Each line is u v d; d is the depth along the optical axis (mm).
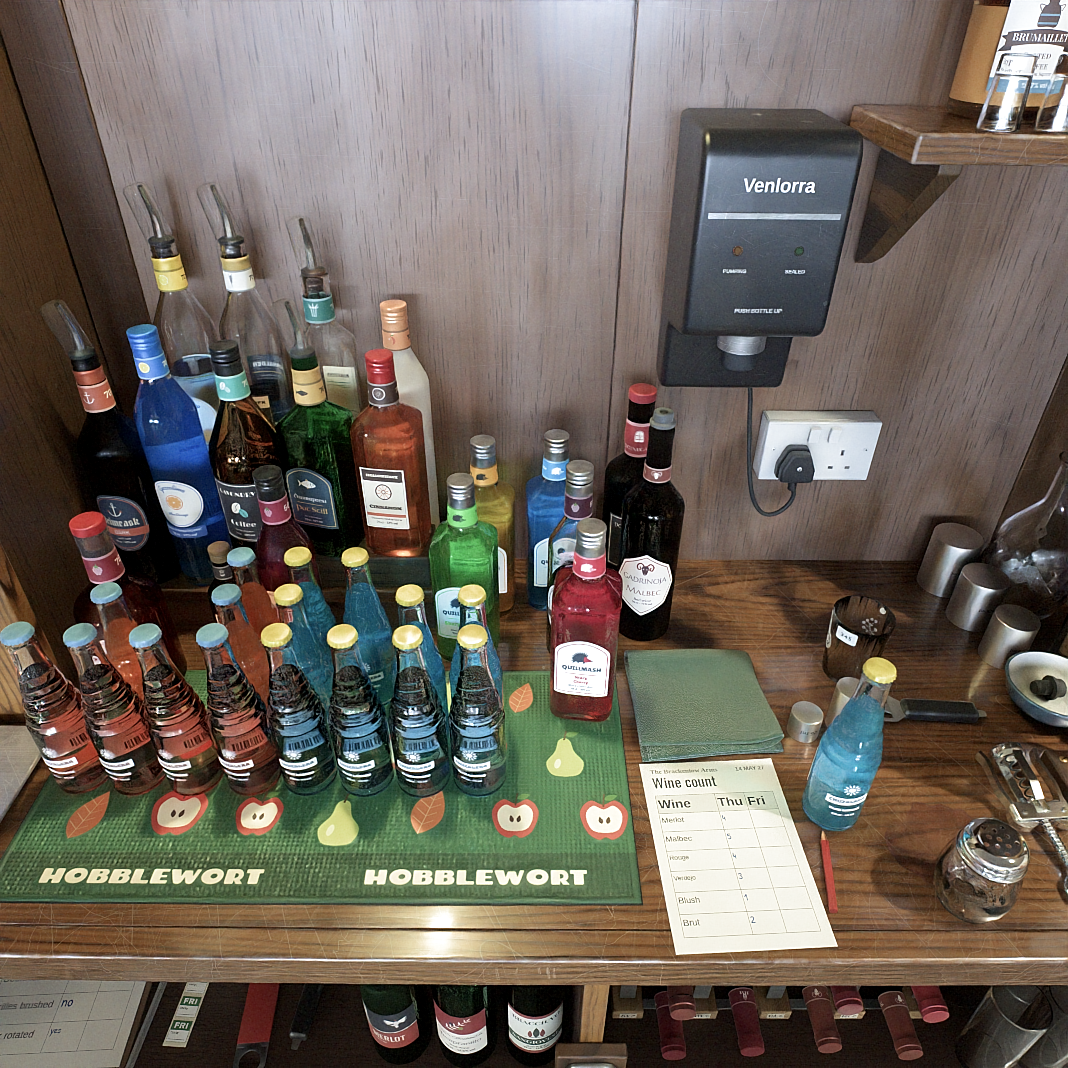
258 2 784
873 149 860
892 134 738
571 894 755
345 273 941
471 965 711
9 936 721
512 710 942
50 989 1055
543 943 719
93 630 744
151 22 794
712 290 798
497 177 878
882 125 759
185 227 910
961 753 895
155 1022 1027
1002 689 975
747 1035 964
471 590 796
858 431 1020
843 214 755
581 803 838
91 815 822
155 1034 1015
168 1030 1018
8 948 712
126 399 1035
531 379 1019
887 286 947
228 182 882
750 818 825
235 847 794
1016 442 1069
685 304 812
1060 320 970
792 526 1151
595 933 727
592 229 910
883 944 719
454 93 830
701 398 1034
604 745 902
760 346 859
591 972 718
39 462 874
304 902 748
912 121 740
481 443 954
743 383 964
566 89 828
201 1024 1025
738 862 784
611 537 1065
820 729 923
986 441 1069
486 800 841
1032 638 974
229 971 720
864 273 938
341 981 729
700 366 948
